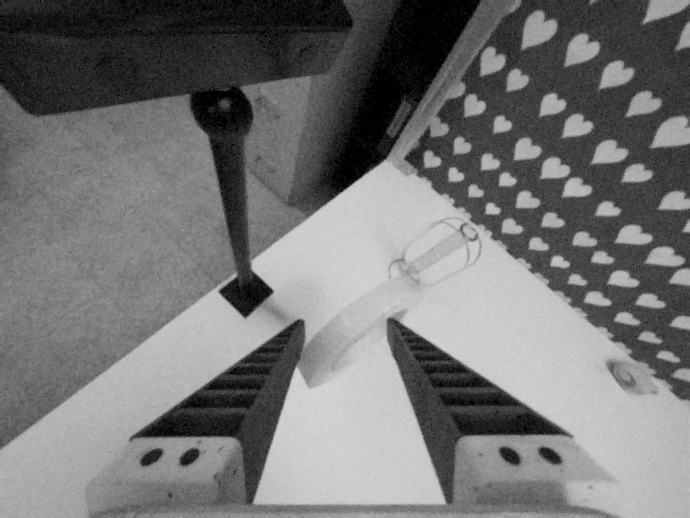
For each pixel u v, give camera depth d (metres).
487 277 0.563
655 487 0.451
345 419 0.335
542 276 0.614
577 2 0.339
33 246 0.884
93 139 1.147
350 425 0.333
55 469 0.234
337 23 0.101
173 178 1.191
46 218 0.937
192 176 1.231
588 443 0.447
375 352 0.374
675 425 0.544
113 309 0.876
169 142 1.278
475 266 0.567
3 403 0.694
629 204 0.433
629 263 0.486
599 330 0.609
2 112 1.065
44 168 1.017
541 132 0.446
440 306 0.479
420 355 0.114
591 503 0.054
